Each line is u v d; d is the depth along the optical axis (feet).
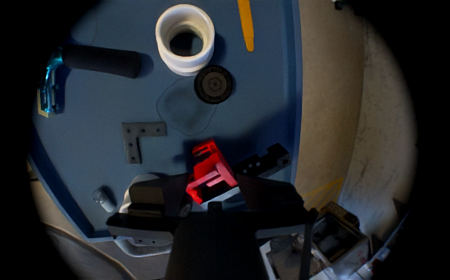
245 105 0.640
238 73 0.580
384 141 3.592
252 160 0.705
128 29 0.423
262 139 0.725
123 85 0.496
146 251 0.809
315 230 5.624
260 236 0.320
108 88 0.485
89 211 0.656
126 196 0.539
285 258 4.886
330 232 5.671
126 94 0.512
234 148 0.708
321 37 3.000
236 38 0.523
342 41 3.140
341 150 4.677
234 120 0.655
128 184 0.654
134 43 0.449
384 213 3.801
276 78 0.622
